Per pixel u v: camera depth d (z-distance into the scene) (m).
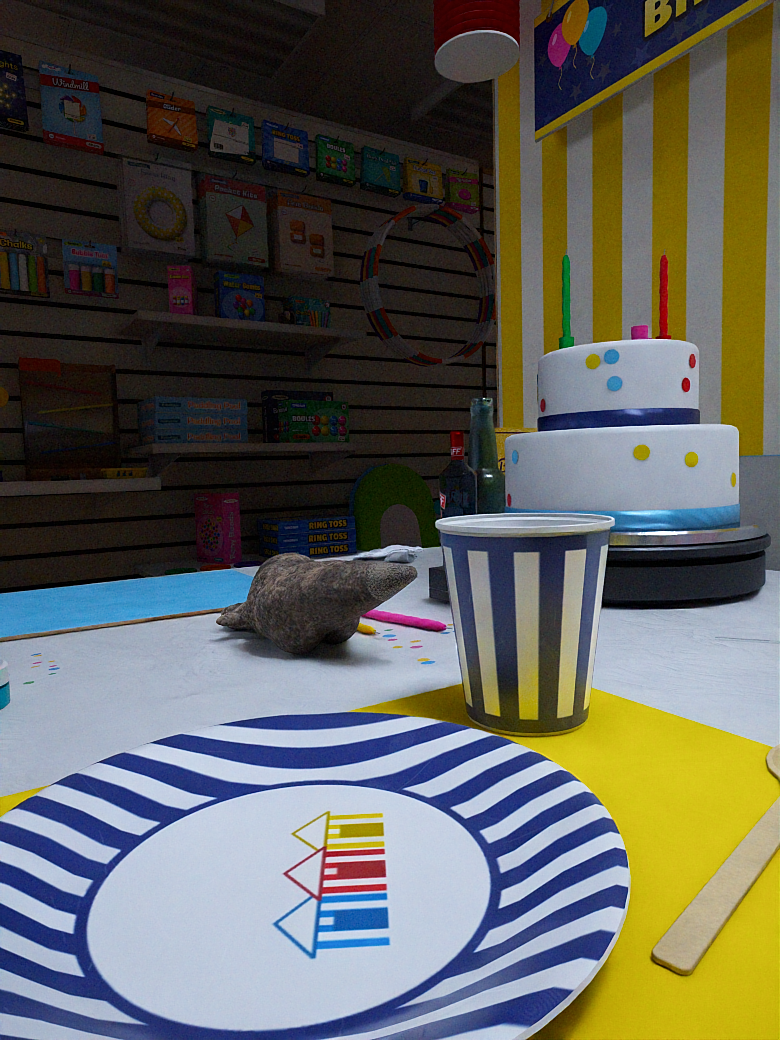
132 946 0.172
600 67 0.876
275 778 0.258
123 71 2.321
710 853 0.205
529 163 1.032
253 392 2.602
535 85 0.970
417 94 3.937
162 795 0.241
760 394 0.762
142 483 1.917
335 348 2.776
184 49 3.350
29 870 0.192
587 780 0.253
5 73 2.035
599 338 0.941
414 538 2.870
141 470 1.948
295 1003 0.152
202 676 0.411
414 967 0.161
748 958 0.163
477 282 3.141
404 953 0.166
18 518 2.210
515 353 1.081
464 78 1.015
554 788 0.219
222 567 2.189
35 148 2.195
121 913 0.185
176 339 2.445
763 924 0.175
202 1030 0.146
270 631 0.443
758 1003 0.150
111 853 0.212
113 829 0.221
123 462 2.368
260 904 0.186
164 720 0.340
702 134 0.802
